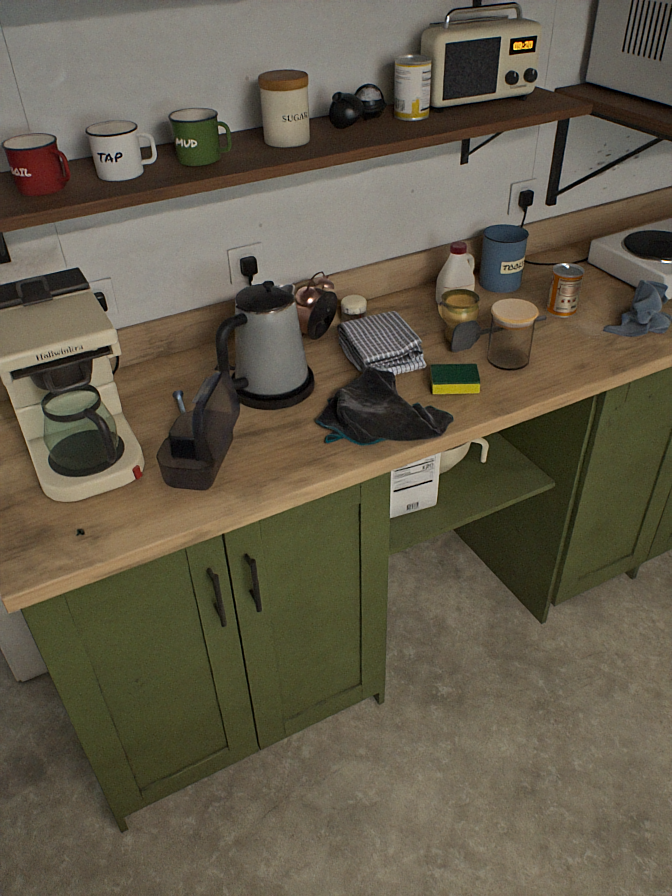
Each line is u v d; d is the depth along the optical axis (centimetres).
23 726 200.6
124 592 132.3
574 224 213.1
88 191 128.9
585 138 199.9
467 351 172.0
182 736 165.8
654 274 185.4
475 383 156.9
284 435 149.2
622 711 199.1
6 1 125.0
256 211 167.0
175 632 145.7
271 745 194.3
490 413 153.0
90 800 184.3
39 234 147.9
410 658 214.0
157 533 128.6
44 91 134.8
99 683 143.5
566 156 200.3
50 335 119.9
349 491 145.7
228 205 163.1
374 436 144.4
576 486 188.1
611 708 199.9
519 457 201.6
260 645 159.5
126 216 154.0
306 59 153.6
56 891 168.3
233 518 132.1
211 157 137.4
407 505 183.9
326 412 152.2
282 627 161.0
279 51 150.2
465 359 169.4
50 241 149.7
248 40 146.3
